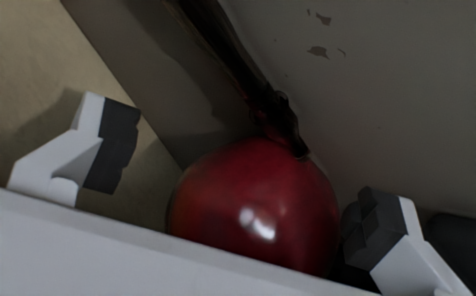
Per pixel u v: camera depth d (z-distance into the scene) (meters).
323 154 0.267
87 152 0.161
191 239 0.250
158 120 0.334
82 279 0.125
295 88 0.232
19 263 0.121
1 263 0.120
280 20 0.201
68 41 0.287
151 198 0.377
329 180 0.287
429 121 0.206
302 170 0.255
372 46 0.188
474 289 0.231
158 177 0.376
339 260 0.337
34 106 0.283
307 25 0.196
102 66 0.310
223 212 0.244
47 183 0.146
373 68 0.197
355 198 0.289
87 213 0.137
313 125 0.250
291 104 0.244
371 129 0.229
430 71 0.184
